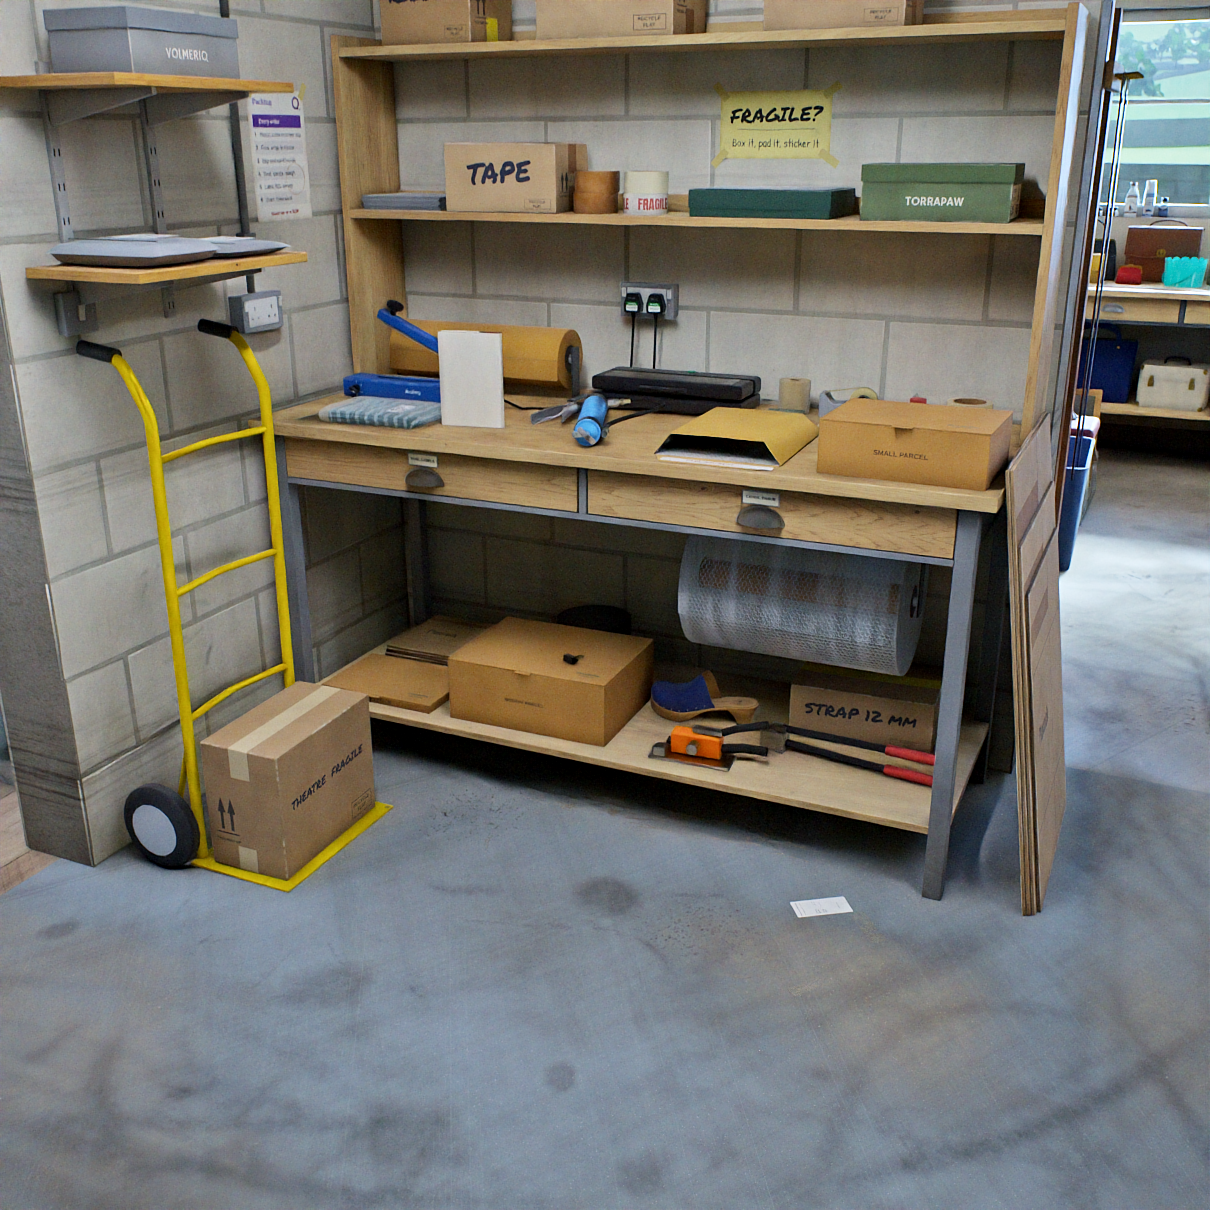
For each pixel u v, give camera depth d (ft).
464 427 9.643
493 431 9.506
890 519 8.132
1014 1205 6.327
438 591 12.523
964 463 7.837
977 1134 6.779
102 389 8.744
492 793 10.335
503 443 9.130
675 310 10.476
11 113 7.788
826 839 9.636
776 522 8.419
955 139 9.264
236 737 9.043
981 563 10.164
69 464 8.579
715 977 8.056
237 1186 6.462
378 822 9.903
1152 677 12.497
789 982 8.005
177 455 8.530
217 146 9.416
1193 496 18.775
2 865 9.337
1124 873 9.174
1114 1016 7.683
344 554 11.619
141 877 9.177
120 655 9.254
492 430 9.539
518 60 10.471
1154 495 18.836
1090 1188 6.427
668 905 8.815
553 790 10.378
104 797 9.297
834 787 9.248
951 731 8.414
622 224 9.670
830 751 9.604
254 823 9.024
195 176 9.255
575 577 11.802
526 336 10.551
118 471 8.982
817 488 8.155
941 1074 7.214
